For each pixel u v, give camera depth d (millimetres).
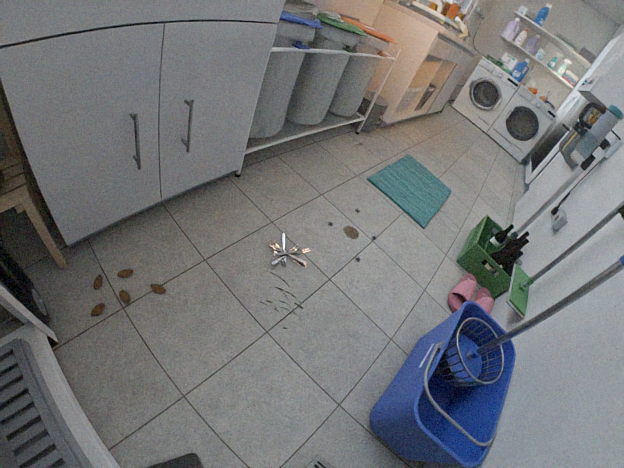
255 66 743
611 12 1664
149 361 630
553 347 576
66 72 374
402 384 684
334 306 923
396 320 960
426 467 620
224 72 682
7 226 661
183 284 802
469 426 597
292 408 675
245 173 1192
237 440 579
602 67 964
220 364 694
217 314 782
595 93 952
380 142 1796
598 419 300
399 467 623
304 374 748
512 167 2768
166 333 694
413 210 1403
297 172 1305
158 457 487
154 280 776
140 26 424
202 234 935
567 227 950
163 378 617
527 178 2617
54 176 495
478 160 2360
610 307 457
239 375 692
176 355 667
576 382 414
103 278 716
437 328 823
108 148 576
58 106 406
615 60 806
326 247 1074
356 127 1800
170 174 811
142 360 624
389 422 597
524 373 613
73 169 529
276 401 675
